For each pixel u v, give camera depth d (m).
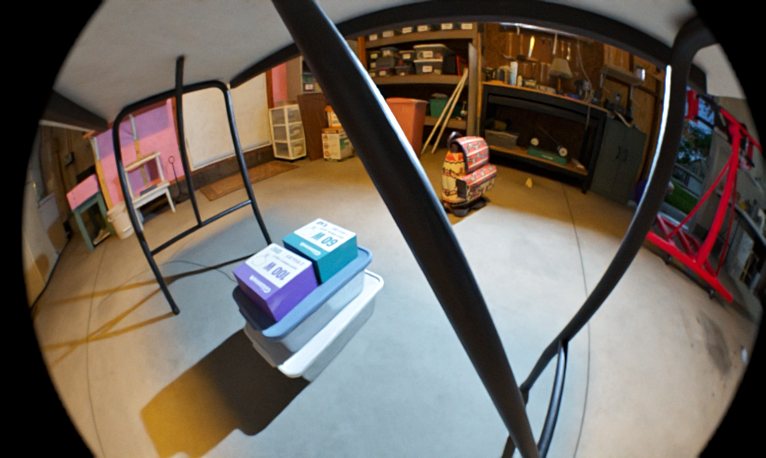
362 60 2.316
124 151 0.835
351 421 0.374
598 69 1.350
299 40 0.055
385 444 0.333
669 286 0.596
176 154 1.325
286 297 0.351
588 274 0.756
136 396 0.222
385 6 0.204
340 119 0.063
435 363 0.504
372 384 0.455
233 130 0.543
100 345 0.253
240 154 0.595
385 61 2.288
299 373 0.361
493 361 0.075
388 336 0.574
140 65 0.113
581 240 0.985
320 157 2.236
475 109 2.025
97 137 0.518
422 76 2.160
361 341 0.557
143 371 0.303
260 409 0.359
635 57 0.968
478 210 1.235
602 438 0.232
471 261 0.851
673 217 1.487
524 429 0.089
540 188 1.654
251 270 0.364
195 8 0.083
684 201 2.127
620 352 0.424
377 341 0.560
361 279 0.524
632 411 0.247
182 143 0.312
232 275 0.734
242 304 0.364
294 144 2.039
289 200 1.324
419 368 0.493
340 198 1.339
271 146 2.208
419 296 0.701
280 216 1.143
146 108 0.809
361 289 0.544
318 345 0.419
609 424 0.255
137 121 0.854
